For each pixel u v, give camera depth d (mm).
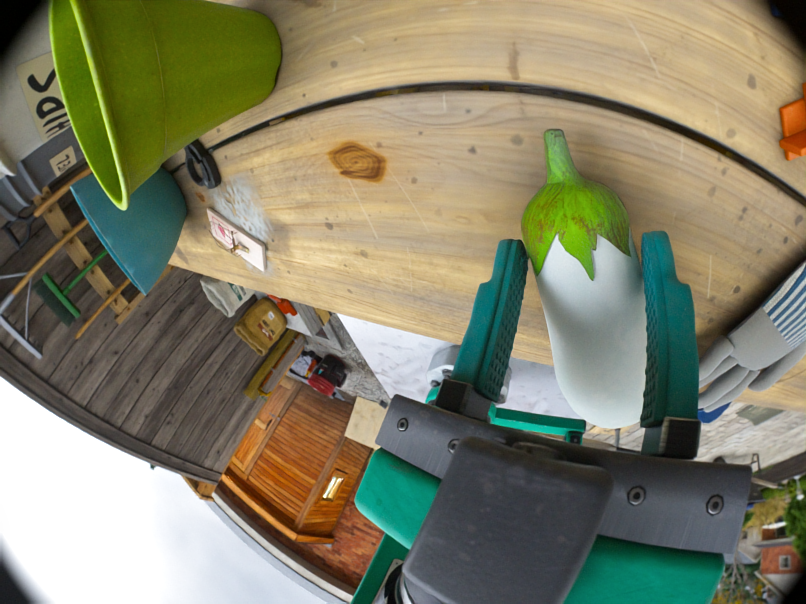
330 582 2646
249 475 3059
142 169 61
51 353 429
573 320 92
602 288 78
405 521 58
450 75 84
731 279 72
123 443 791
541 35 55
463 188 127
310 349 2803
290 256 234
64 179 367
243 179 179
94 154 57
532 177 106
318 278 242
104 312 732
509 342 98
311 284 256
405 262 184
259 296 1730
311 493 2897
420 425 75
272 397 4091
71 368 538
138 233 164
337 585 2630
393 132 116
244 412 1854
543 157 97
